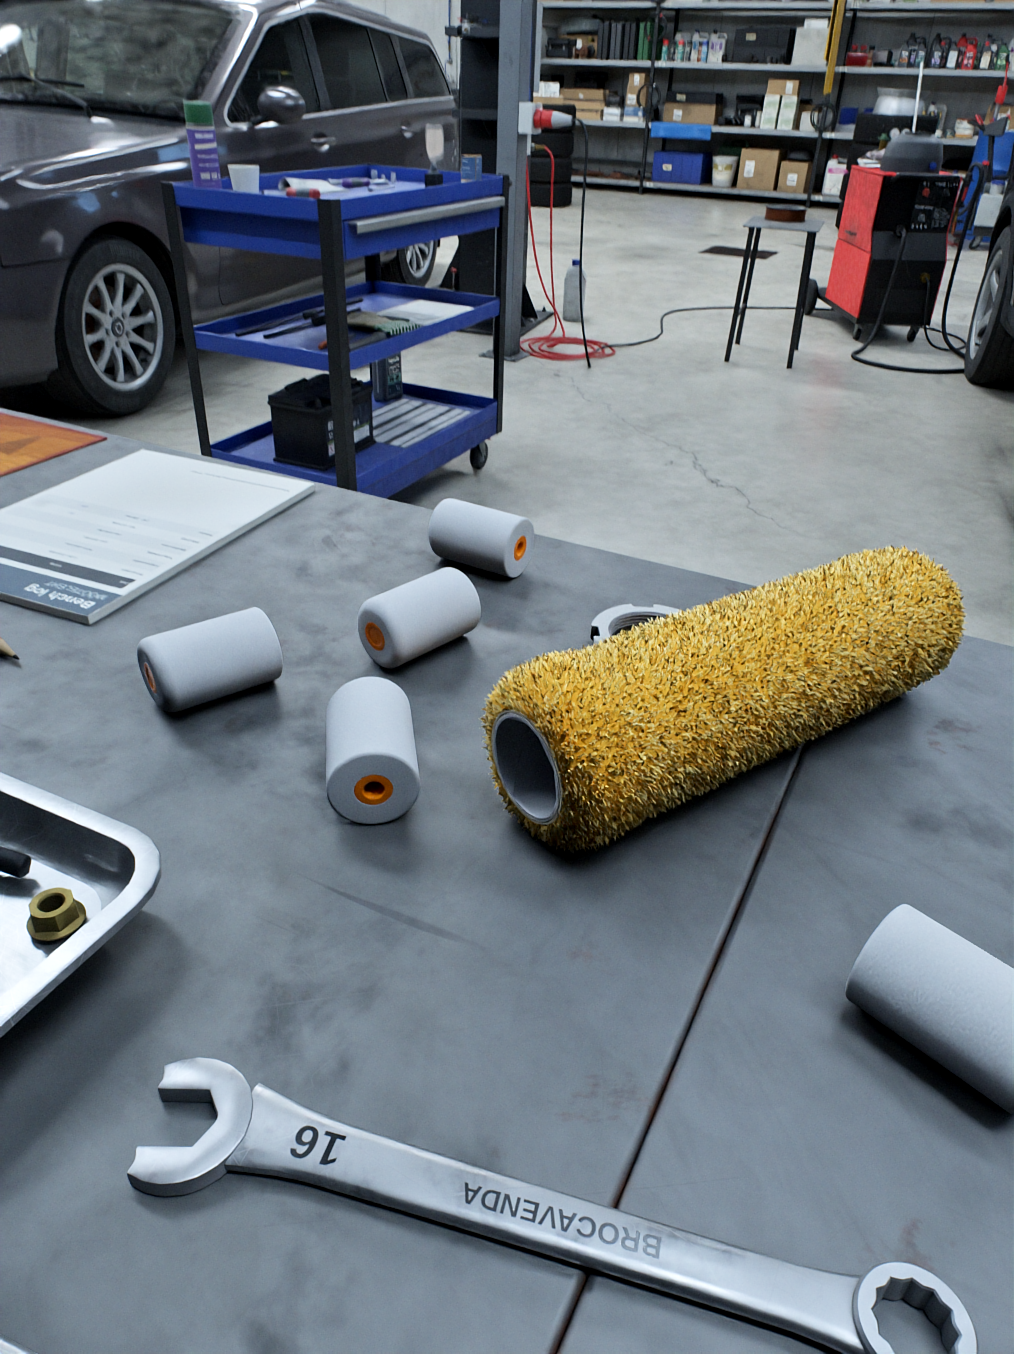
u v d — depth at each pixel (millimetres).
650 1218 239
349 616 499
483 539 526
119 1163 247
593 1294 224
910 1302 223
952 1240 237
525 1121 260
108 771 383
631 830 363
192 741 402
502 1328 217
